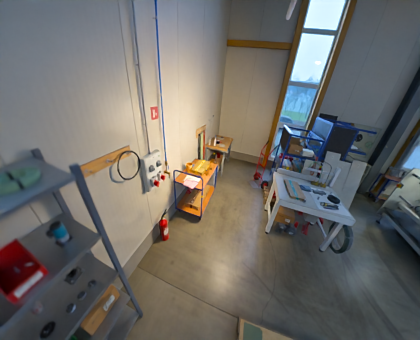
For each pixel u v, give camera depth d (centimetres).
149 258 213.8
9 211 46.0
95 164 115.1
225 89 472.4
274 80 416.9
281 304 180.9
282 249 249.9
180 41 195.2
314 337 154.7
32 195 52.1
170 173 247.1
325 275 216.5
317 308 179.2
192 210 280.4
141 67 141.9
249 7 364.7
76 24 83.4
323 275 216.4
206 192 319.2
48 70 76.2
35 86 72.4
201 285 191.6
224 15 341.3
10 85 62.9
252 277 206.5
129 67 128.7
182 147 271.9
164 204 248.0
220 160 490.6
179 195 303.5
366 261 241.1
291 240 267.7
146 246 217.7
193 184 247.9
